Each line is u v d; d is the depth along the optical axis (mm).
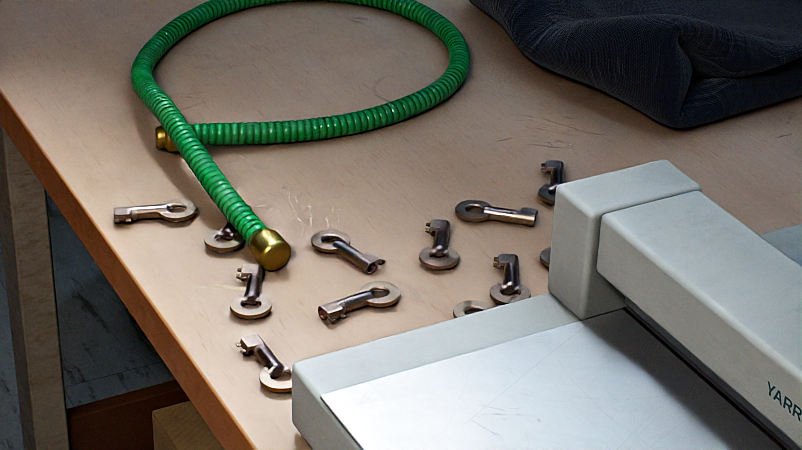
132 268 1111
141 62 1338
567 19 1389
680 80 1279
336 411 894
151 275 1105
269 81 1365
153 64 1357
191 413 1789
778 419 834
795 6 1511
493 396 910
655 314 914
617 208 951
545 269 1126
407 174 1235
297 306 1078
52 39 1424
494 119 1317
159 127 1243
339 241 1131
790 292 876
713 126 1318
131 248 1133
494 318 982
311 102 1334
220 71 1379
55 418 1856
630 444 877
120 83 1354
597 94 1362
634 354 949
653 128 1312
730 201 1214
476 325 975
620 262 935
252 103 1329
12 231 1723
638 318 981
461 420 891
